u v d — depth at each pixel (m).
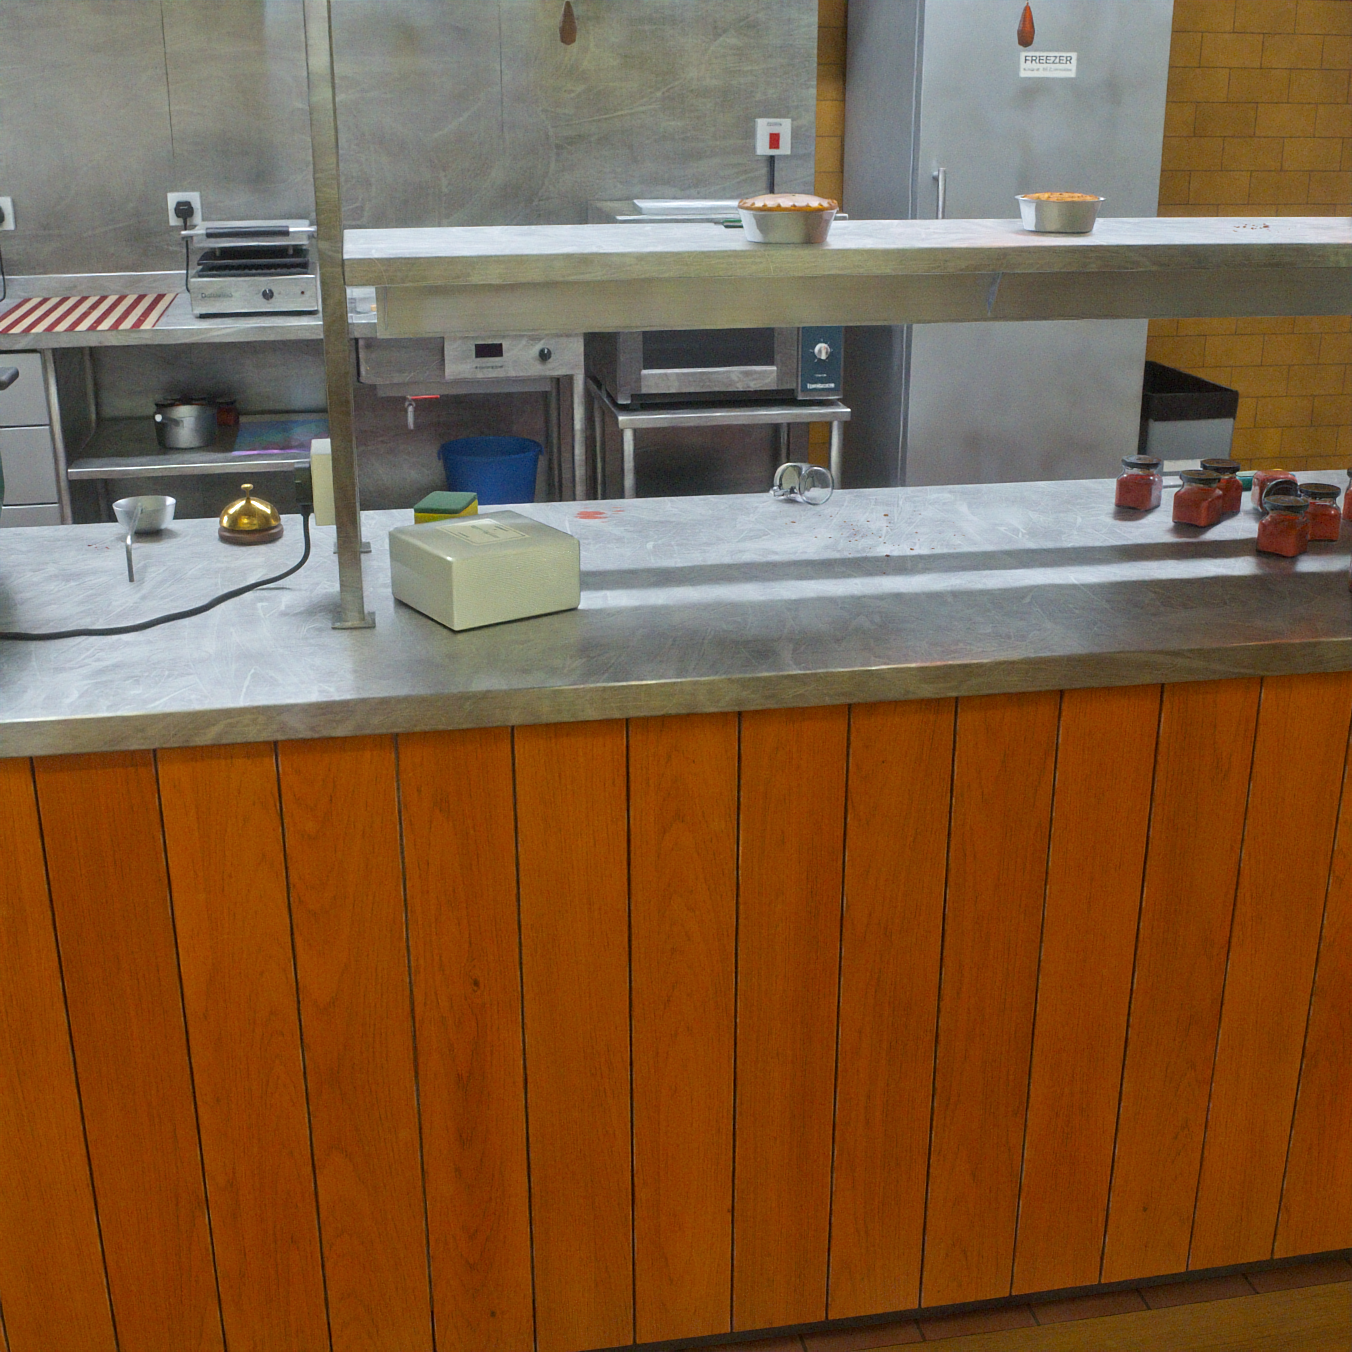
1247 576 2.095
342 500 1.865
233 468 4.299
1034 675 1.817
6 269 4.667
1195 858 1.955
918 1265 2.080
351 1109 1.867
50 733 1.648
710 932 1.874
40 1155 1.820
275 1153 1.869
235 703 1.679
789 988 1.915
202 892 1.752
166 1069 1.813
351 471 1.857
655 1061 1.916
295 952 1.795
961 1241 2.079
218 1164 1.861
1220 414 4.820
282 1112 1.853
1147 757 1.900
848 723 1.828
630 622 1.922
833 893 1.885
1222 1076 2.068
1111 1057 2.028
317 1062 1.841
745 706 1.769
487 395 5.021
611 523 2.337
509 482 4.632
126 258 4.715
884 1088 1.983
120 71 4.554
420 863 1.786
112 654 1.820
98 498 4.852
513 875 1.810
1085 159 4.377
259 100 4.641
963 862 1.901
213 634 1.884
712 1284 2.034
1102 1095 2.044
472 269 1.809
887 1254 2.065
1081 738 1.877
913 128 4.333
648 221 4.333
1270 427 5.501
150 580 2.083
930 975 1.943
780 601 1.996
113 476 4.252
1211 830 1.946
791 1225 2.025
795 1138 1.984
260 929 1.777
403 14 4.634
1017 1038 1.993
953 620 1.928
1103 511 2.400
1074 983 1.983
